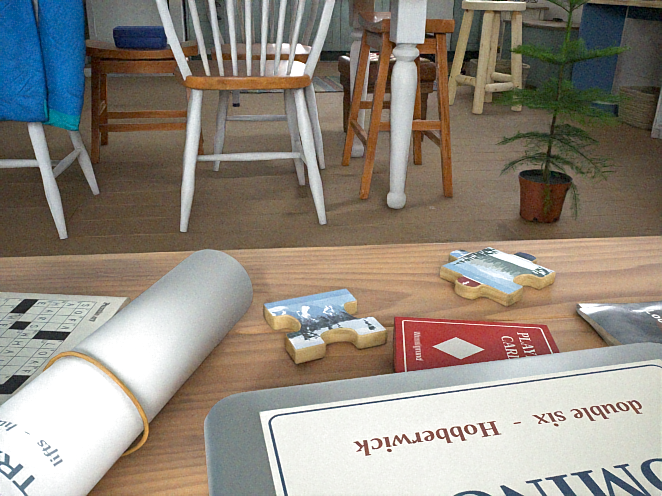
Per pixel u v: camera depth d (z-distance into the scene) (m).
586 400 0.235
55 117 1.698
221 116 2.429
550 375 0.250
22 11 1.577
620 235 1.933
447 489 0.193
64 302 0.414
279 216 2.028
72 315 0.398
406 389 0.240
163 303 0.323
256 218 2.007
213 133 3.089
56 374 0.263
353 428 0.218
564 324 0.417
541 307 0.438
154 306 0.319
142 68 2.509
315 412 0.226
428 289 0.460
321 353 0.371
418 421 0.222
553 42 4.050
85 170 2.137
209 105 3.763
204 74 1.804
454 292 0.457
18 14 1.571
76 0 1.593
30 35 1.602
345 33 5.742
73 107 1.682
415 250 0.526
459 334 0.365
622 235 1.933
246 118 2.619
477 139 3.083
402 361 0.338
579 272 0.493
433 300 0.444
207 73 1.782
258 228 1.927
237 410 0.226
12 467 0.219
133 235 1.856
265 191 2.264
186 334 0.318
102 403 0.259
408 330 0.368
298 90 1.870
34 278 0.464
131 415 0.271
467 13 3.693
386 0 5.688
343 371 0.362
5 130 3.060
